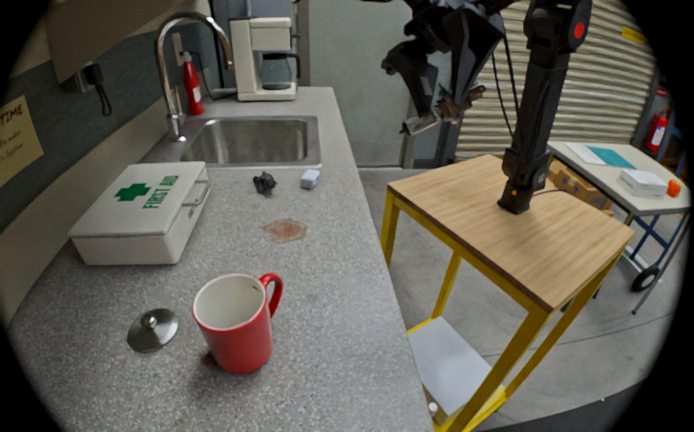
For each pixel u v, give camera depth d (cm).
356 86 237.5
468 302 155.7
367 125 256.5
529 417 107.6
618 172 120.2
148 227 46.0
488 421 107.6
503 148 268.3
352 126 255.9
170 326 39.3
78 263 48.8
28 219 43.7
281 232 57.3
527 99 51.2
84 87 52.8
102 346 36.7
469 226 60.1
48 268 47.3
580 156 129.9
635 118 260.0
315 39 215.7
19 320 37.9
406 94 244.2
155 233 45.6
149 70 87.1
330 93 141.4
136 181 57.6
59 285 44.4
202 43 134.2
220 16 144.5
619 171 121.1
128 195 53.4
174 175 59.7
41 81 46.1
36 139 46.0
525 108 52.2
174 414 30.8
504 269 50.5
